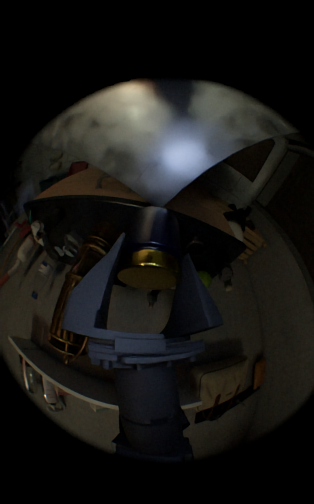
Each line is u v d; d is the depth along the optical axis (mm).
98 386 159
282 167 292
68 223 191
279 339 361
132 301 415
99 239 182
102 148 62
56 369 109
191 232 225
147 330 374
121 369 53
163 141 68
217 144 62
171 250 99
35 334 149
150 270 90
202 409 165
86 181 223
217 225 270
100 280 56
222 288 609
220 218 316
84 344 90
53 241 237
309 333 163
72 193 168
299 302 306
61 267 354
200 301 87
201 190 490
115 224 212
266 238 646
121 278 106
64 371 130
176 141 67
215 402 177
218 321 81
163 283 120
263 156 345
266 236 646
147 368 55
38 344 137
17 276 173
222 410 189
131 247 94
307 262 282
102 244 183
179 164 94
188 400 169
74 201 147
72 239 217
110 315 355
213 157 79
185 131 55
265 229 654
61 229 202
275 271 543
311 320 182
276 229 534
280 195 441
